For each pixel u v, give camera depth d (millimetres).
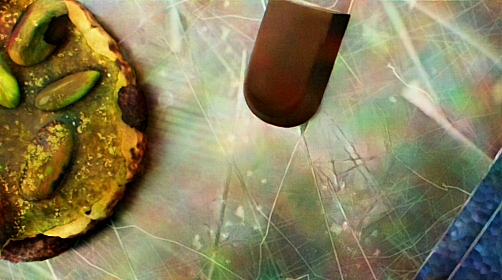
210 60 196
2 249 189
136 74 197
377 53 195
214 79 197
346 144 198
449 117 197
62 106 182
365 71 196
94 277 203
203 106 198
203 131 198
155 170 200
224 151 199
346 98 197
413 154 198
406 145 198
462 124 197
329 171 199
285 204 200
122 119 185
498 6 194
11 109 183
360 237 201
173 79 197
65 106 182
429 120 197
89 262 203
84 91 181
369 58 196
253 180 200
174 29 196
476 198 194
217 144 199
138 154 187
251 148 199
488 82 196
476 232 195
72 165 184
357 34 195
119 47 191
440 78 196
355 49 195
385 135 198
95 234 202
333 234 201
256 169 199
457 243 196
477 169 198
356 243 201
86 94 182
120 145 185
